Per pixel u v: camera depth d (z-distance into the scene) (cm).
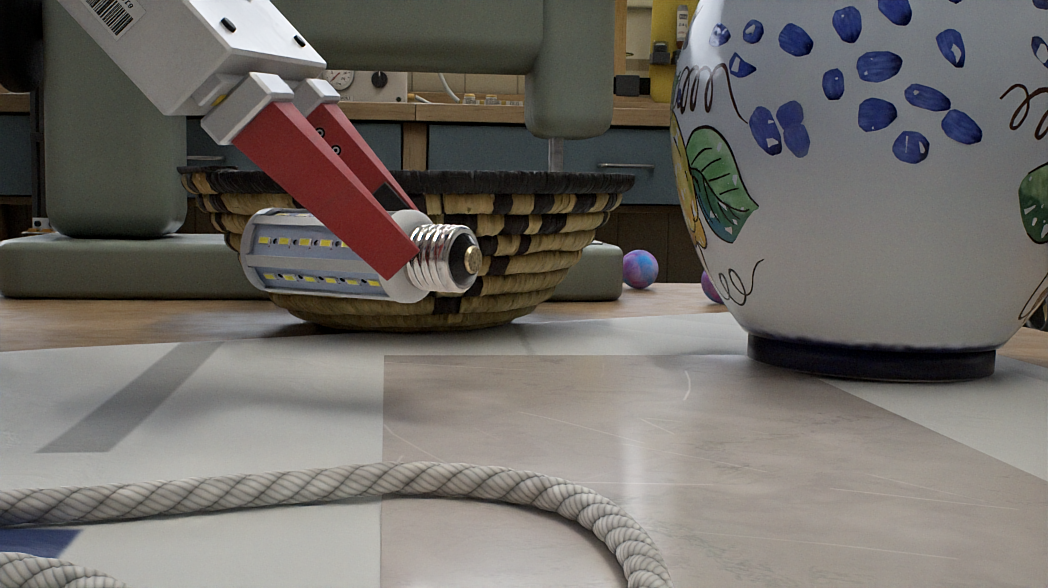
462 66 99.1
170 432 42.7
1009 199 51.7
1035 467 39.4
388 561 28.1
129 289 91.2
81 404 48.0
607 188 69.9
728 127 55.2
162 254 91.3
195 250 91.6
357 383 54.2
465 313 71.1
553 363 60.6
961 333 55.2
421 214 46.9
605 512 29.5
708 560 28.6
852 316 54.9
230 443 40.9
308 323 78.0
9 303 87.8
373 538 30.3
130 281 91.2
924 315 54.1
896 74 50.6
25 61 94.8
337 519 32.0
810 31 52.3
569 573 27.5
